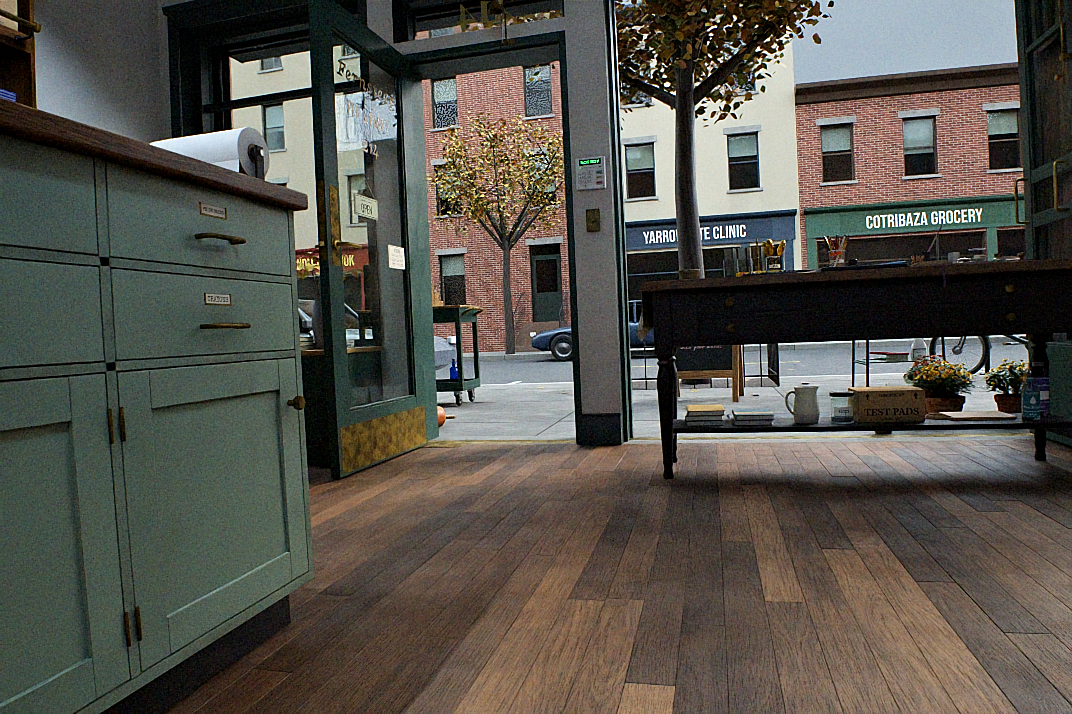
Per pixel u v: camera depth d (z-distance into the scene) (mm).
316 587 1648
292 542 1384
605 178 3461
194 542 1128
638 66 7482
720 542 1860
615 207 3560
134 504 1002
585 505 2327
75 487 909
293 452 1400
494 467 3062
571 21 3485
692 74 6884
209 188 1183
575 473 2856
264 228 1331
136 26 3918
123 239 999
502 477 2841
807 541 1827
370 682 1176
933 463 2698
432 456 3411
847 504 2171
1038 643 1180
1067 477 2346
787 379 6962
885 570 1583
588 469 2926
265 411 1327
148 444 1033
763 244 2896
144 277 1036
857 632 1275
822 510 2119
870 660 1165
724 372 5220
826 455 2976
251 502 1275
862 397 2607
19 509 833
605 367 3524
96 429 943
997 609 1331
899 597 1423
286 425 1381
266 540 1314
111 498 962
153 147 1028
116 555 966
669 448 2657
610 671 1181
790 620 1346
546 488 2607
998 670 1100
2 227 817
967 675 1092
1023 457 2714
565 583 1612
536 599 1522
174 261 1098
